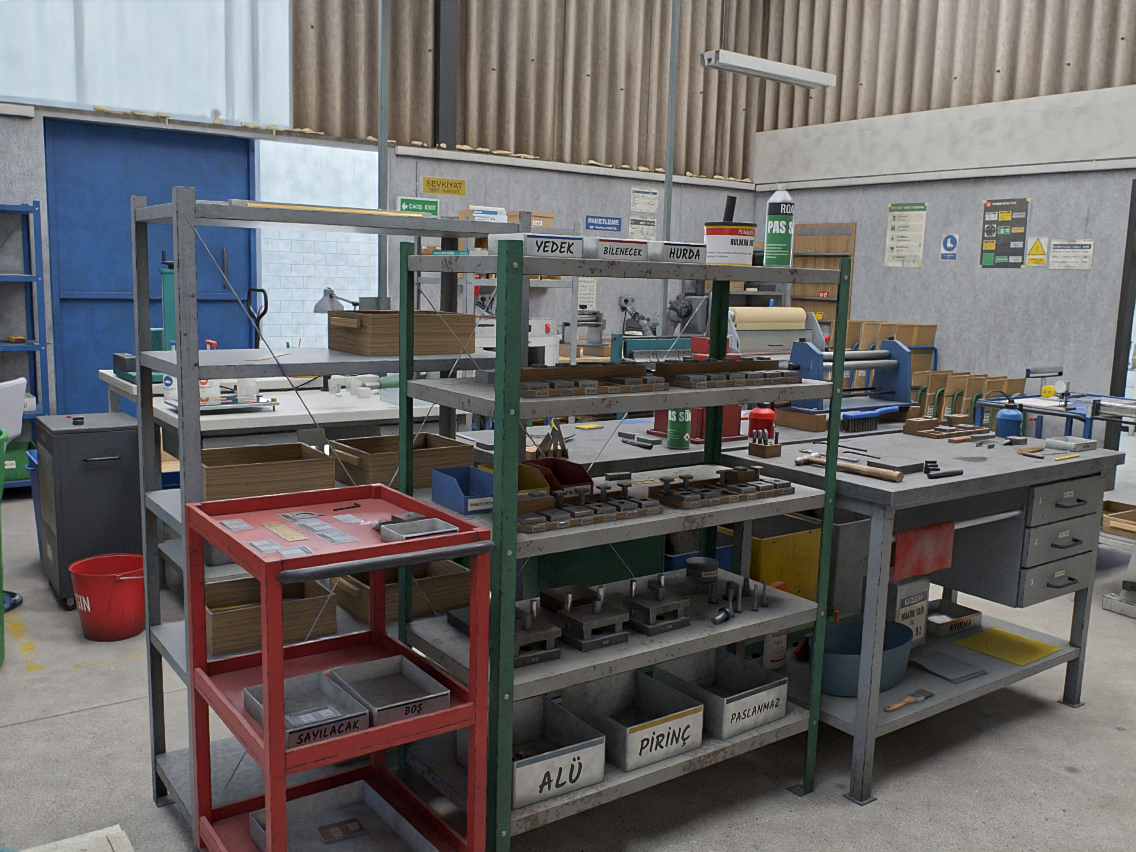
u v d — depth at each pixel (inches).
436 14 282.83
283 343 657.22
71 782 101.93
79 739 111.23
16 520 203.96
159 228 252.05
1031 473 110.66
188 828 94.37
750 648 127.92
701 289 284.44
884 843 95.48
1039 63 277.59
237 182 261.83
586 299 324.76
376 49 273.69
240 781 94.18
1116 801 104.40
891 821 99.47
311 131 264.97
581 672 83.74
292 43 260.13
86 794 99.73
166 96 244.07
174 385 158.69
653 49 328.54
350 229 93.98
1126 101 256.45
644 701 102.20
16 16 221.94
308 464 92.35
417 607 101.57
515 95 301.11
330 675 79.81
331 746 68.58
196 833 83.02
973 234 294.06
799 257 347.41
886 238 318.70
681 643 90.29
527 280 98.29
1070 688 128.46
